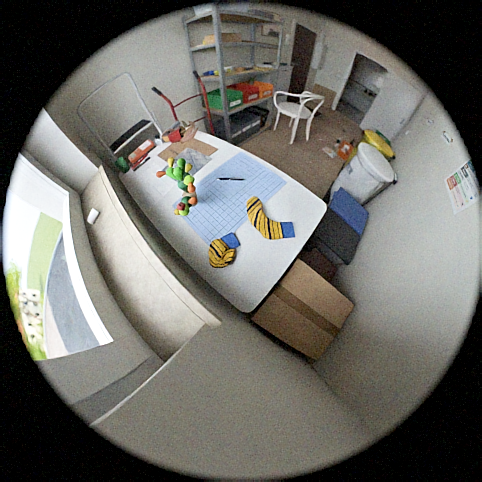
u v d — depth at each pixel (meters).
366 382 0.191
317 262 0.956
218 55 0.409
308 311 0.547
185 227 0.564
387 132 1.461
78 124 0.269
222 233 0.553
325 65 1.115
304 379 0.297
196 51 0.414
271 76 0.985
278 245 0.542
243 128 1.377
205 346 0.216
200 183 0.615
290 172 1.515
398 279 0.380
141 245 0.357
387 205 0.755
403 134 0.639
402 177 0.618
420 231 0.333
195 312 0.313
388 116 1.133
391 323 0.288
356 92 2.173
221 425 0.063
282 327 0.533
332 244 0.866
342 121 2.007
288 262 0.525
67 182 0.314
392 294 0.372
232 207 0.581
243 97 1.007
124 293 0.320
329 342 0.501
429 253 0.240
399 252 0.451
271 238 0.541
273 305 0.560
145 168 0.667
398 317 0.272
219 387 0.131
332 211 0.932
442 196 0.181
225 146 0.684
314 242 0.990
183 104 0.917
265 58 0.805
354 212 0.928
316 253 0.972
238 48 0.542
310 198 0.594
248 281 0.510
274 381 0.221
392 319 0.295
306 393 0.209
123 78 0.274
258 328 0.611
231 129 1.462
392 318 0.298
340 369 0.342
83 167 0.370
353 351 0.366
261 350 0.370
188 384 0.107
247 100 1.042
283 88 1.300
